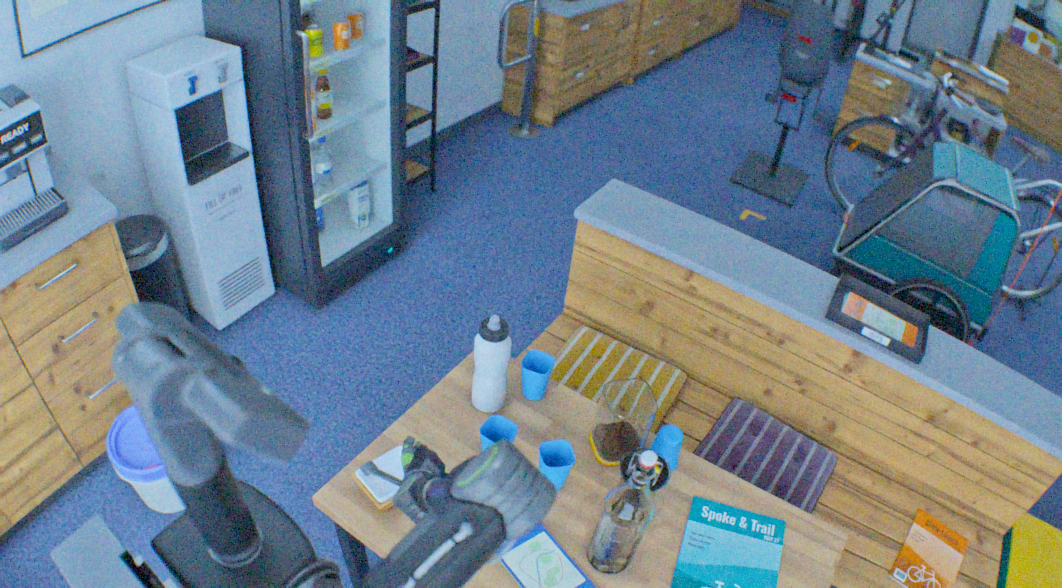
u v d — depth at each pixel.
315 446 2.167
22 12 1.489
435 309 2.756
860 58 4.076
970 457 1.453
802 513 1.239
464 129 4.059
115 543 0.580
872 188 4.048
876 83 4.109
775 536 1.190
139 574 0.696
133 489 1.916
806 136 4.570
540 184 3.600
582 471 1.306
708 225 1.864
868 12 7.280
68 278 1.563
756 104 4.937
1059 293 3.340
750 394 1.836
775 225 3.508
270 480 2.037
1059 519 1.970
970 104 2.651
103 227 1.613
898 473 1.634
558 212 3.396
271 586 0.629
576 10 3.694
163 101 1.875
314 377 2.408
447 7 3.373
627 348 1.946
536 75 4.006
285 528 0.688
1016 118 6.055
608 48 4.303
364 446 2.191
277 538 0.677
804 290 1.665
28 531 1.687
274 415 0.482
